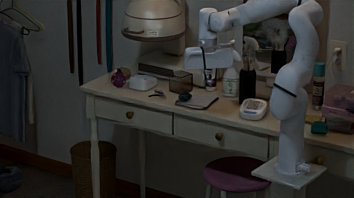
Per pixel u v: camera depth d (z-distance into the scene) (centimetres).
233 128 340.6
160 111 359.1
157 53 399.1
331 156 318.8
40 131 472.9
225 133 343.4
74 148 438.2
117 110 372.3
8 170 464.3
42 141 474.2
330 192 379.3
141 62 389.9
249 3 301.3
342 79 361.1
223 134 344.1
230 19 311.3
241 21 316.7
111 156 426.9
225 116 341.9
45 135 471.5
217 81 384.1
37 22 452.0
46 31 450.0
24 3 453.7
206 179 360.5
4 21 465.9
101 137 448.2
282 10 294.6
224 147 345.6
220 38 390.3
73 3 434.2
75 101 451.7
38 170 477.1
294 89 288.7
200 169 417.1
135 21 366.0
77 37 433.1
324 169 311.7
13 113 436.1
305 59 291.1
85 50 438.1
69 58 440.9
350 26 352.4
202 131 349.6
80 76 439.7
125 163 443.6
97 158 389.1
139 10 366.0
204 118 344.6
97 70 437.2
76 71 445.5
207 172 364.5
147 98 362.5
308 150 323.8
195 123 350.5
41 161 477.4
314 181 382.5
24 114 434.3
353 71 357.2
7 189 445.7
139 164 429.2
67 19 439.4
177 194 429.6
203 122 348.1
